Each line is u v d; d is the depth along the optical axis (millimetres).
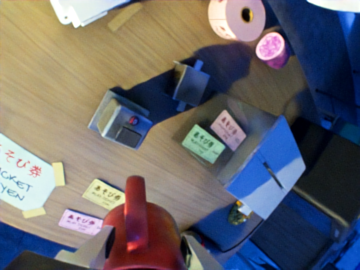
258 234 1592
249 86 415
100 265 107
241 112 431
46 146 283
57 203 323
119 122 275
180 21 302
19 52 217
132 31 278
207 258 117
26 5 195
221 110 405
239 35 310
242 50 373
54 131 281
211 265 107
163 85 333
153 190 406
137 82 312
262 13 312
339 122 1489
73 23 236
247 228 650
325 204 366
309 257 1237
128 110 275
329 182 385
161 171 396
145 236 137
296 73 471
